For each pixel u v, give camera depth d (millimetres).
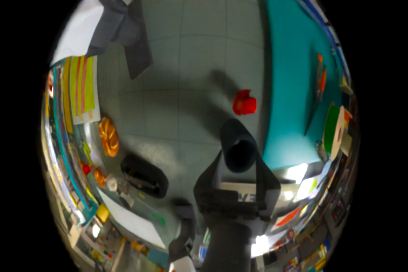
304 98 160
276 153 220
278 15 105
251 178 265
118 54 177
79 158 426
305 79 143
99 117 235
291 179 259
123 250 3891
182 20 153
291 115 183
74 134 337
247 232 83
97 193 526
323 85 110
